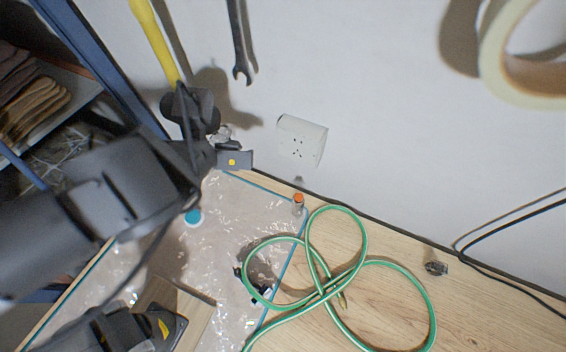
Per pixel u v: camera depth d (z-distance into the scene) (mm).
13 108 425
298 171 557
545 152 262
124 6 366
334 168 478
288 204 576
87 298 472
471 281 487
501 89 162
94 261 508
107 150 159
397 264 504
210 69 398
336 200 594
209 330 444
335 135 395
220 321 451
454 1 194
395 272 496
